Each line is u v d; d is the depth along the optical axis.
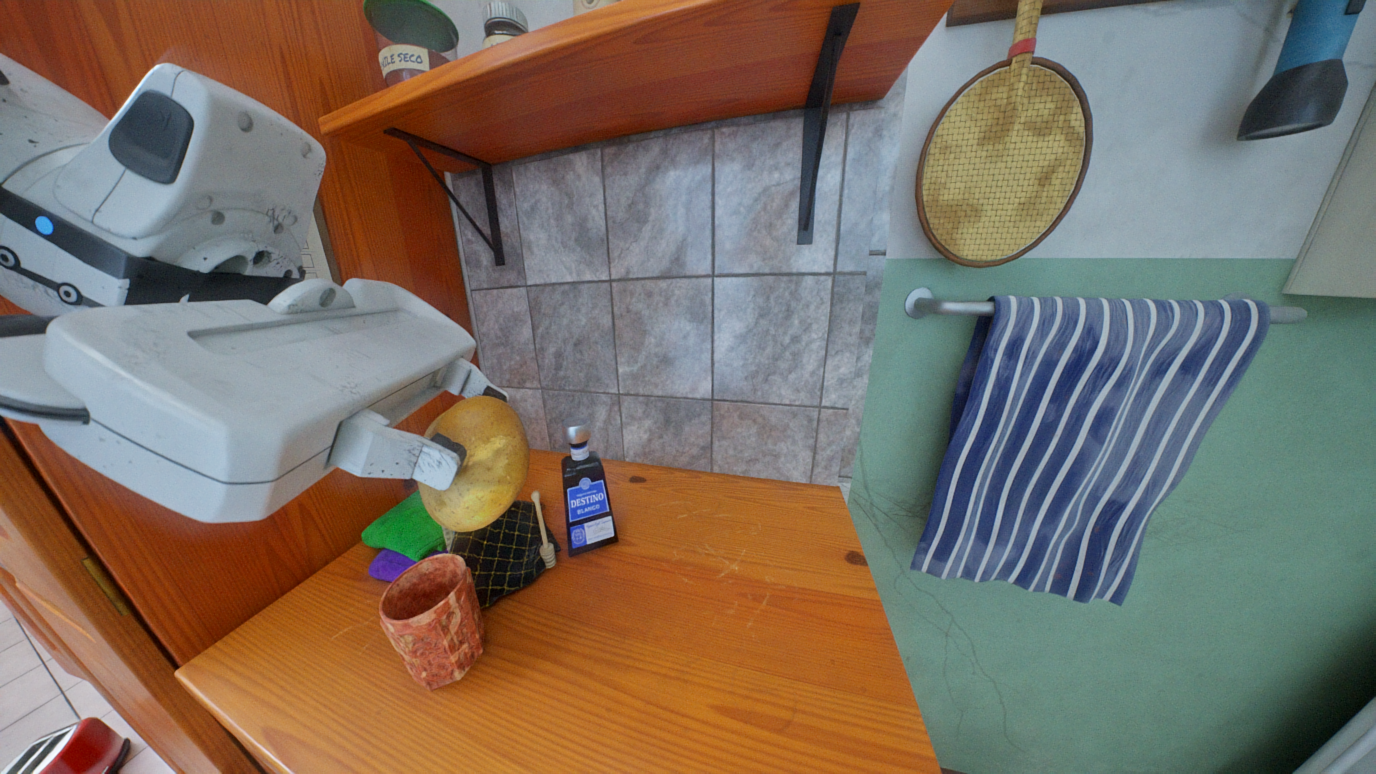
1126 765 0.597
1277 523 0.408
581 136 0.503
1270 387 0.370
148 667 0.311
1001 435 0.413
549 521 0.533
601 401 0.673
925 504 0.561
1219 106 0.316
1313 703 0.458
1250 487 0.407
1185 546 0.455
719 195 0.496
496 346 0.710
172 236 0.115
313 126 0.420
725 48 0.312
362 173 0.486
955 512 0.463
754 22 0.278
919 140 0.414
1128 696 0.553
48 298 0.103
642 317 0.593
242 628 0.353
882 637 0.333
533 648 0.341
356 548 0.478
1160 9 0.309
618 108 0.424
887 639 0.330
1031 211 0.364
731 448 0.622
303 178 0.156
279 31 0.374
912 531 0.583
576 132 0.487
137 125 0.103
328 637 0.347
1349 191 0.290
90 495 0.268
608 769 0.248
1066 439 0.393
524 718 0.281
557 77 0.346
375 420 0.134
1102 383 0.358
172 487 0.084
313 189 0.164
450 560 0.340
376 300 0.201
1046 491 0.419
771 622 0.359
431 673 0.294
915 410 0.520
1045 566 0.451
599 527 0.462
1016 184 0.361
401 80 0.415
